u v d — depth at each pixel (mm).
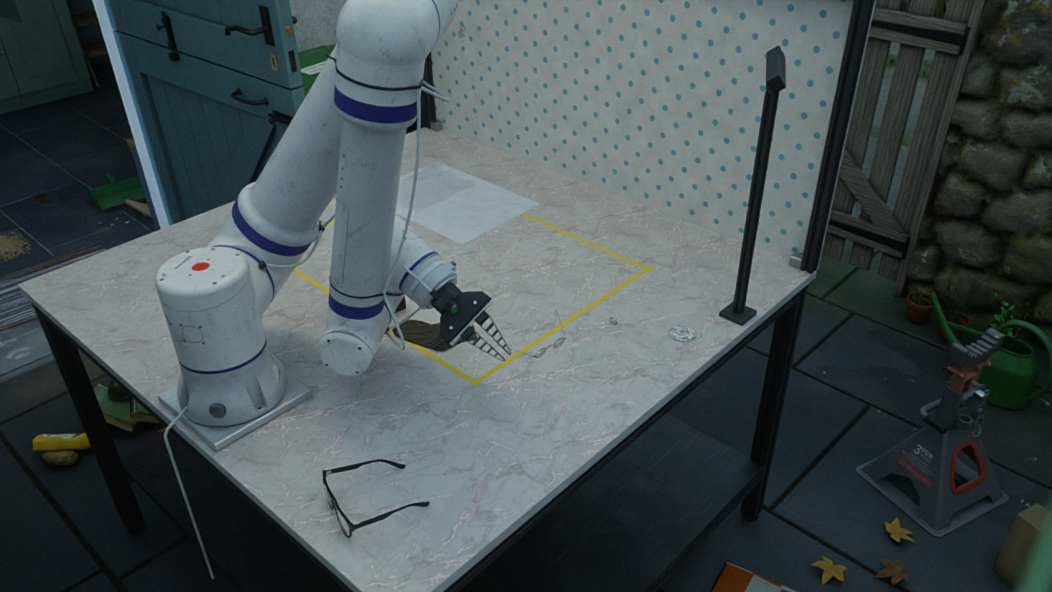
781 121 1923
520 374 1711
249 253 1571
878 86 3161
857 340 3204
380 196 1352
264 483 1472
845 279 3563
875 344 3182
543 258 2083
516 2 2313
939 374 3032
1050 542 157
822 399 2929
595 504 2232
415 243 1586
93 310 1919
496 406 1631
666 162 2196
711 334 1815
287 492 1454
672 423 2487
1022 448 2723
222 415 1550
